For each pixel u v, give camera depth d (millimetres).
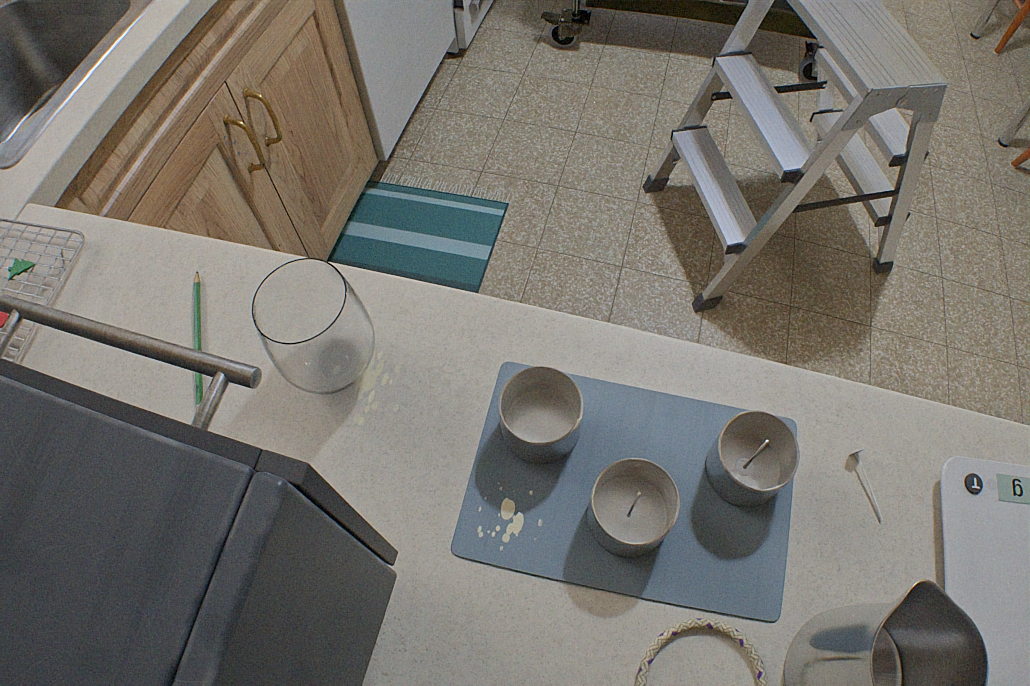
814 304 1646
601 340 573
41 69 1041
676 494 462
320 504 313
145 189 924
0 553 246
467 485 515
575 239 1753
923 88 1058
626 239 1750
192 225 1064
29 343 589
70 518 254
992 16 2299
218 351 578
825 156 1197
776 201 1325
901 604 378
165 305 604
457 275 1701
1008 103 2034
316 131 1397
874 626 348
